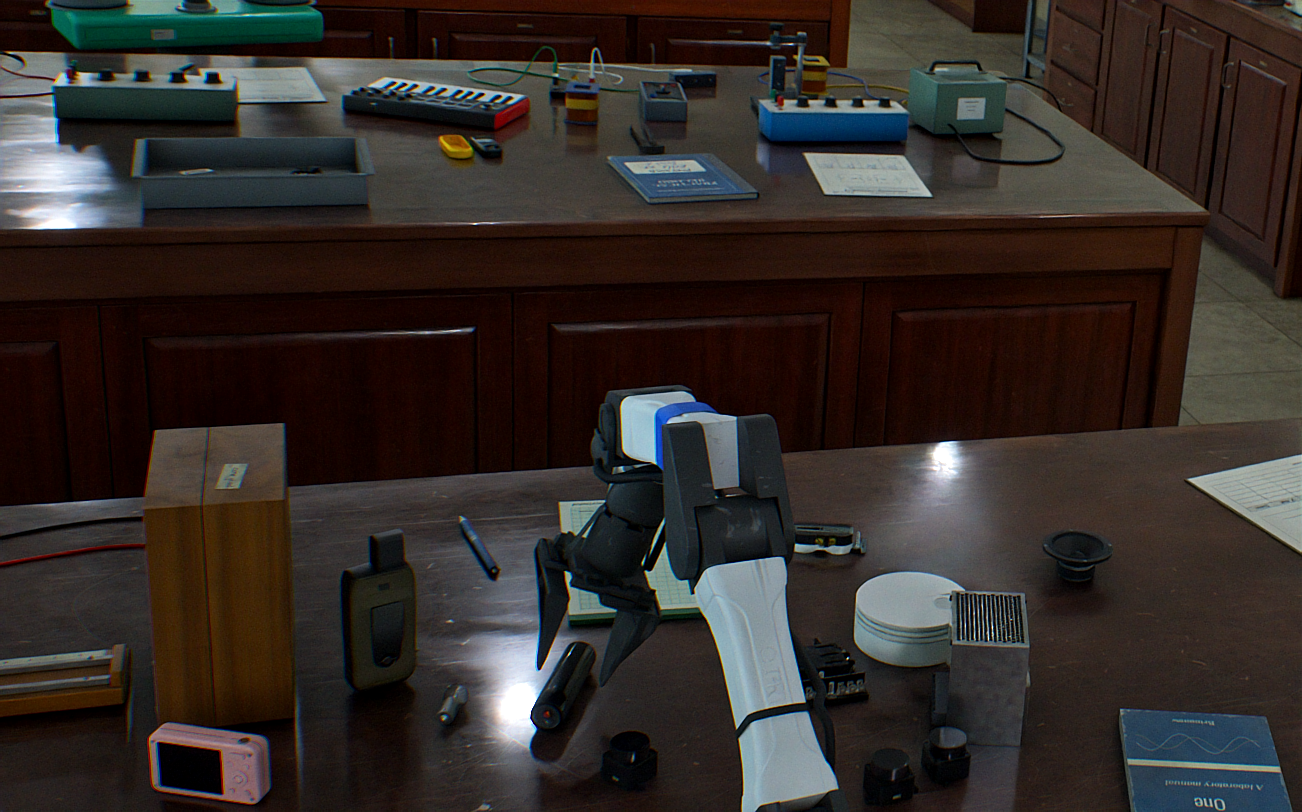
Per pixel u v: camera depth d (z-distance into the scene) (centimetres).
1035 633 195.0
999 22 988.0
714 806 159.9
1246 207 620.3
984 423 360.6
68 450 294.6
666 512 147.0
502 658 178.8
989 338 354.5
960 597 178.2
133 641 174.4
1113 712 181.7
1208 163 645.6
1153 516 225.8
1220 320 574.7
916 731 174.6
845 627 191.7
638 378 328.5
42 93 349.4
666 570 197.9
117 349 291.7
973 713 172.3
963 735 168.5
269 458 164.5
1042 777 169.6
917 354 349.4
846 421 348.4
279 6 457.0
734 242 324.9
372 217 301.8
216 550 156.6
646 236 318.1
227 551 157.1
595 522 169.8
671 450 144.4
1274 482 239.0
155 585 155.6
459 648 179.6
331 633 179.6
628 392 165.0
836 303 339.0
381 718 166.9
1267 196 606.7
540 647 168.2
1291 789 172.2
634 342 325.8
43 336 286.7
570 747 165.9
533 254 311.2
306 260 296.7
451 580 192.0
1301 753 178.4
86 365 290.7
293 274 296.6
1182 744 175.0
